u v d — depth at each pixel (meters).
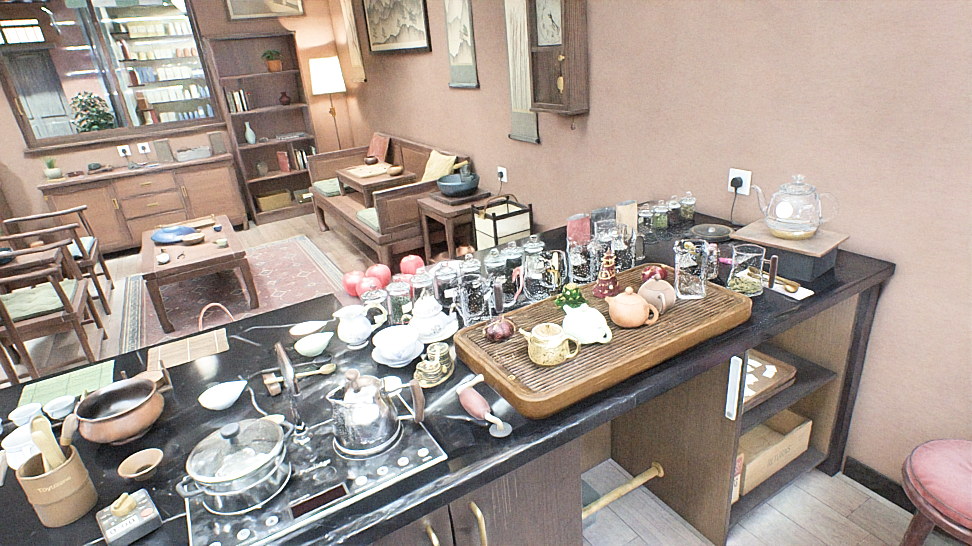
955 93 1.424
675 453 1.812
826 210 1.795
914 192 1.565
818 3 1.647
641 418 1.920
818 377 1.819
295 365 1.351
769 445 2.002
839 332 1.788
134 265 4.795
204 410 1.249
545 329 1.194
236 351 1.491
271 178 5.543
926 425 1.709
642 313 1.287
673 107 2.214
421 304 1.431
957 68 1.407
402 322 1.462
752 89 1.902
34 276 2.764
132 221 4.944
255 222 5.635
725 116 2.022
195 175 5.096
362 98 5.495
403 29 4.199
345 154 5.160
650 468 1.909
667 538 1.807
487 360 1.237
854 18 1.576
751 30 1.848
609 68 2.461
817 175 1.789
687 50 2.085
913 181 1.560
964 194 1.466
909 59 1.490
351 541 0.895
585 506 1.945
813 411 1.950
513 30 2.985
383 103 5.026
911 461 1.413
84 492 0.979
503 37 3.104
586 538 1.833
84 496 0.979
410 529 0.995
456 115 3.853
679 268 1.751
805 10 1.684
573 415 1.124
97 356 3.125
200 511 0.954
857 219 1.719
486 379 1.229
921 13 1.440
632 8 2.257
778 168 1.899
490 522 1.102
